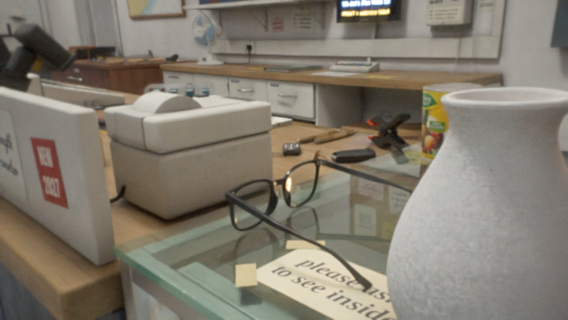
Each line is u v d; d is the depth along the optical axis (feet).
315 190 1.712
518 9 7.192
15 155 1.844
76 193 1.469
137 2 14.841
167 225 1.783
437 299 0.780
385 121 2.757
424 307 0.800
